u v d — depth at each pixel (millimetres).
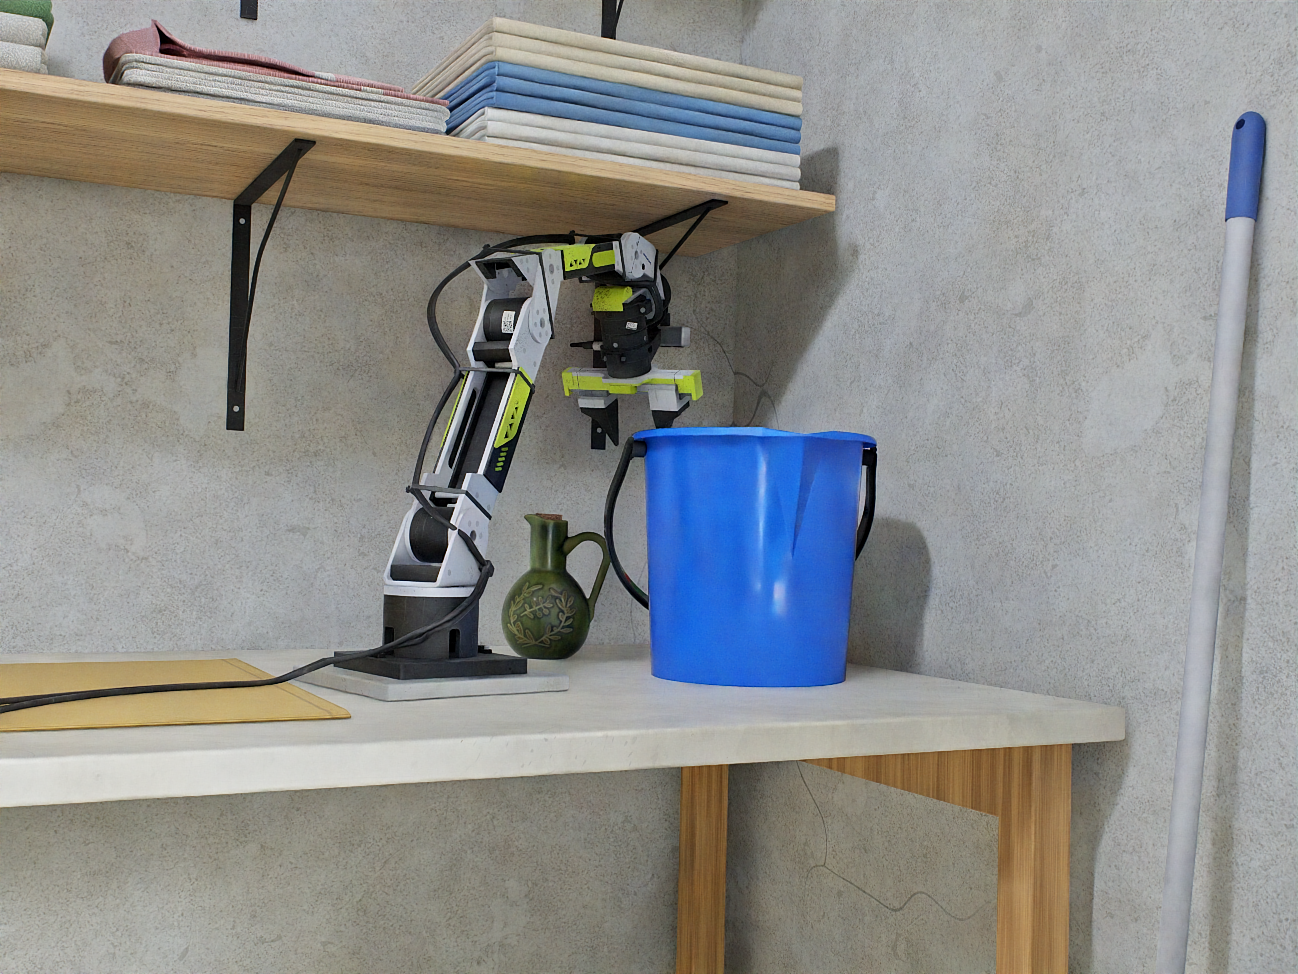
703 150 1707
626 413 2028
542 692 1382
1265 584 1262
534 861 1955
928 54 1720
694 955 1947
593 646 1943
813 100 1943
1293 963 1223
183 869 1747
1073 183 1493
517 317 1519
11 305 1669
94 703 1184
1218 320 1267
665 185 1655
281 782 1010
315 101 1562
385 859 1861
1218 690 1304
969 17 1653
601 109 1650
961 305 1648
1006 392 1574
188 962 1748
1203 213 1338
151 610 1734
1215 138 1329
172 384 1749
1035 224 1542
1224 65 1322
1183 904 1218
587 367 2002
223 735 1055
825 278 1902
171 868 1741
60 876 1684
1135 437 1404
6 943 1657
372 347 1863
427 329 1897
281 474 1807
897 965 1713
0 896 1655
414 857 1879
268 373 1802
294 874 1808
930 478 1688
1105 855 1420
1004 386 1578
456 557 1394
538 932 1956
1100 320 1451
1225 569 1301
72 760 948
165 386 1745
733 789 2070
